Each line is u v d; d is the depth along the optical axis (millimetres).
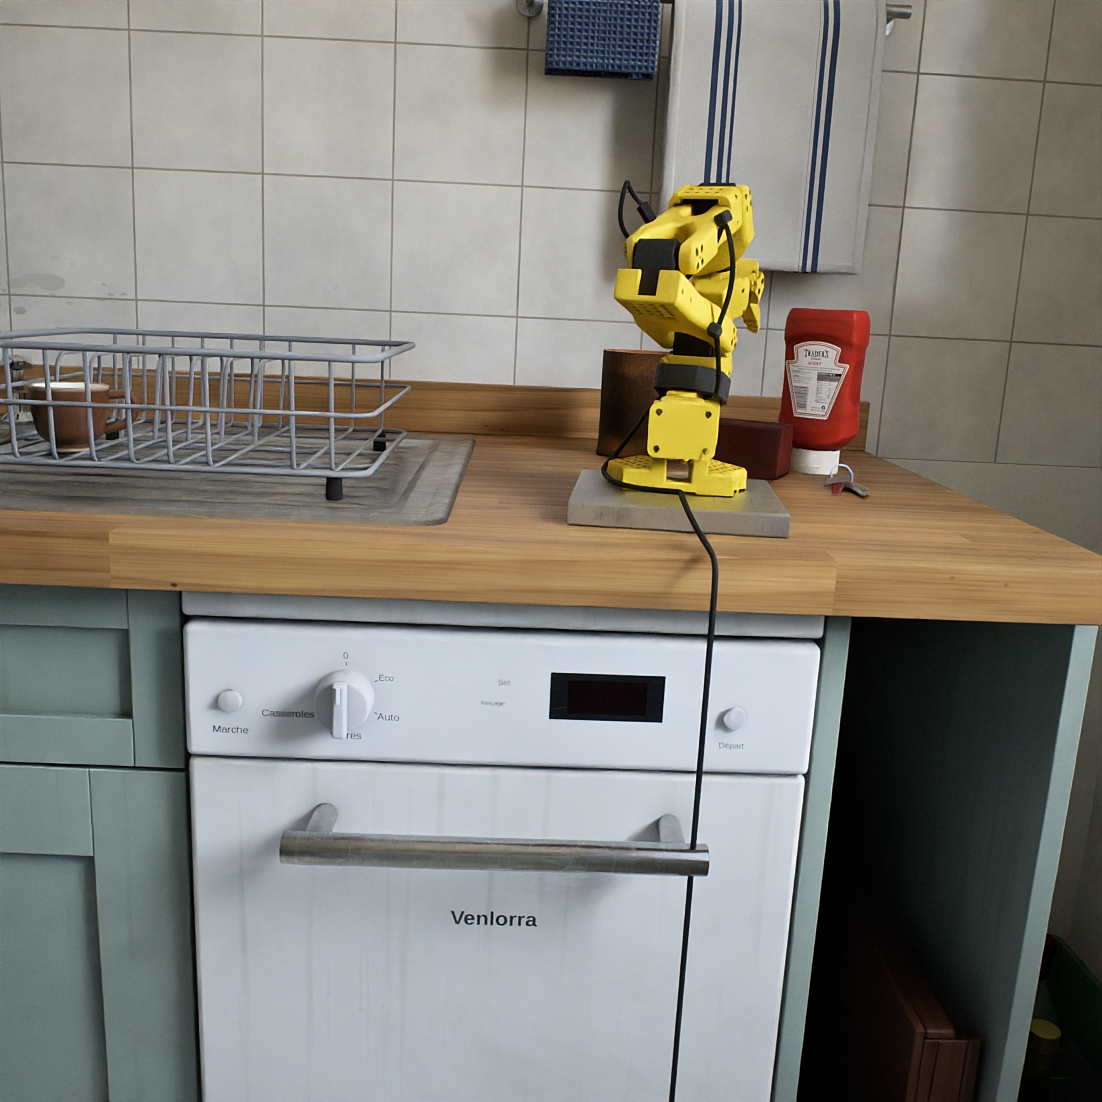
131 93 1210
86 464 823
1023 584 717
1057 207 1268
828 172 1180
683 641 746
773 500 823
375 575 702
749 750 761
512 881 782
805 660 747
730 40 1146
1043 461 1334
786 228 1190
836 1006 1068
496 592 707
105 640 756
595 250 1263
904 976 932
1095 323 1299
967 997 915
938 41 1223
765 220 1188
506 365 1289
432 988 799
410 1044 809
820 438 1079
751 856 783
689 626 745
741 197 866
